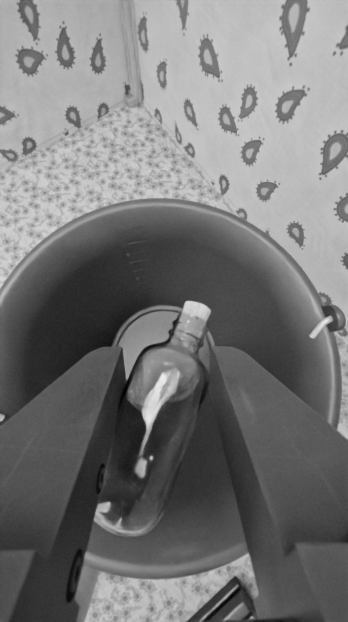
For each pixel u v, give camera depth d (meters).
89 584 0.293
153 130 0.497
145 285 0.331
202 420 0.322
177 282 0.325
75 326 0.272
